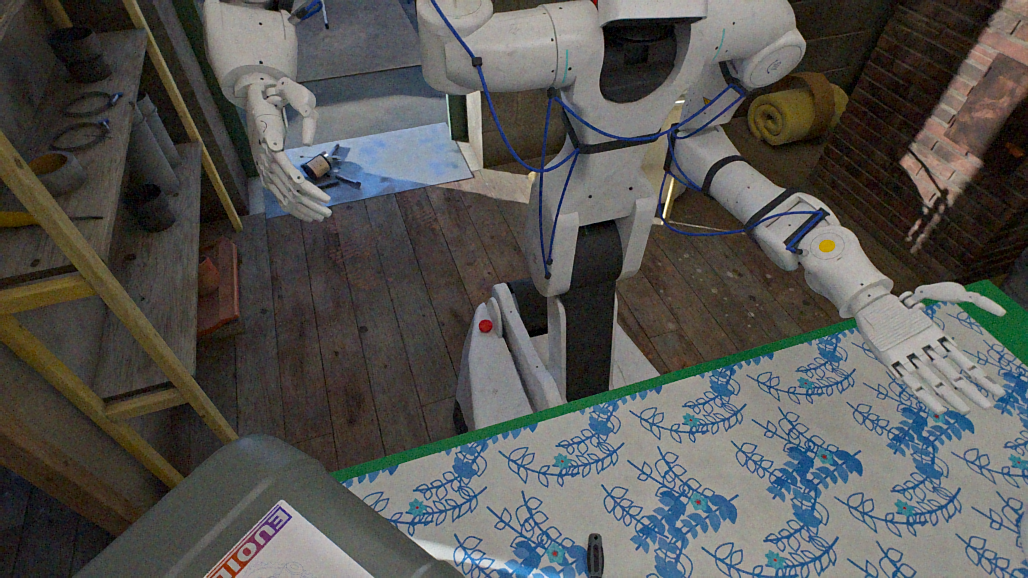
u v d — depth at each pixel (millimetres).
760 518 854
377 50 3525
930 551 826
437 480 884
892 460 921
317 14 3872
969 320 1128
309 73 3307
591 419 962
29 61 1492
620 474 896
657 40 707
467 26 655
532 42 669
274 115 607
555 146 2778
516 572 796
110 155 1289
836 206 2579
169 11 1966
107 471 1356
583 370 1235
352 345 1997
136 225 1736
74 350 1350
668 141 1060
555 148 2787
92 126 1368
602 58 701
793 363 1049
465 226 2437
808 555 819
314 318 2077
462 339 2025
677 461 913
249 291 2161
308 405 1831
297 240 2357
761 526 846
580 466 904
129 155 1709
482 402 1420
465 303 2141
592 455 917
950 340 691
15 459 1092
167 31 1867
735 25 736
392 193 2578
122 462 1435
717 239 2412
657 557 813
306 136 586
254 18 649
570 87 737
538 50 674
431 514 848
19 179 878
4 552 1513
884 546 829
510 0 2179
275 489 520
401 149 2813
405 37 3657
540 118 2626
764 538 834
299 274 2225
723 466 909
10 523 1564
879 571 806
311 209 618
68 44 1425
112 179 1230
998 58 1810
